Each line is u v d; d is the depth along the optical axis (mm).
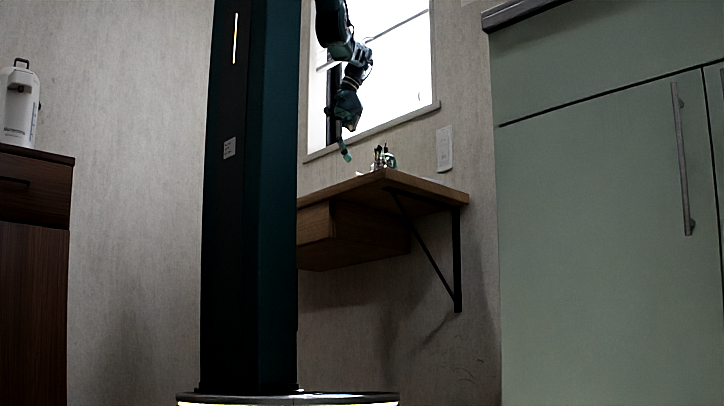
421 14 2319
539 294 1150
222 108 1401
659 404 969
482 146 2056
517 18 1258
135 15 2519
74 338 2223
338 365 2466
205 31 2803
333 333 2498
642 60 1028
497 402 1945
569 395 1090
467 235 2074
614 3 1070
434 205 2079
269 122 1315
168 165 2617
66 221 1847
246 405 1179
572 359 1092
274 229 1305
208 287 1382
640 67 1030
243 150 1329
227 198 1354
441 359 2113
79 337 2240
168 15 2651
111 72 2422
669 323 969
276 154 1325
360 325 2394
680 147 930
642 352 999
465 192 2092
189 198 2688
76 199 2274
